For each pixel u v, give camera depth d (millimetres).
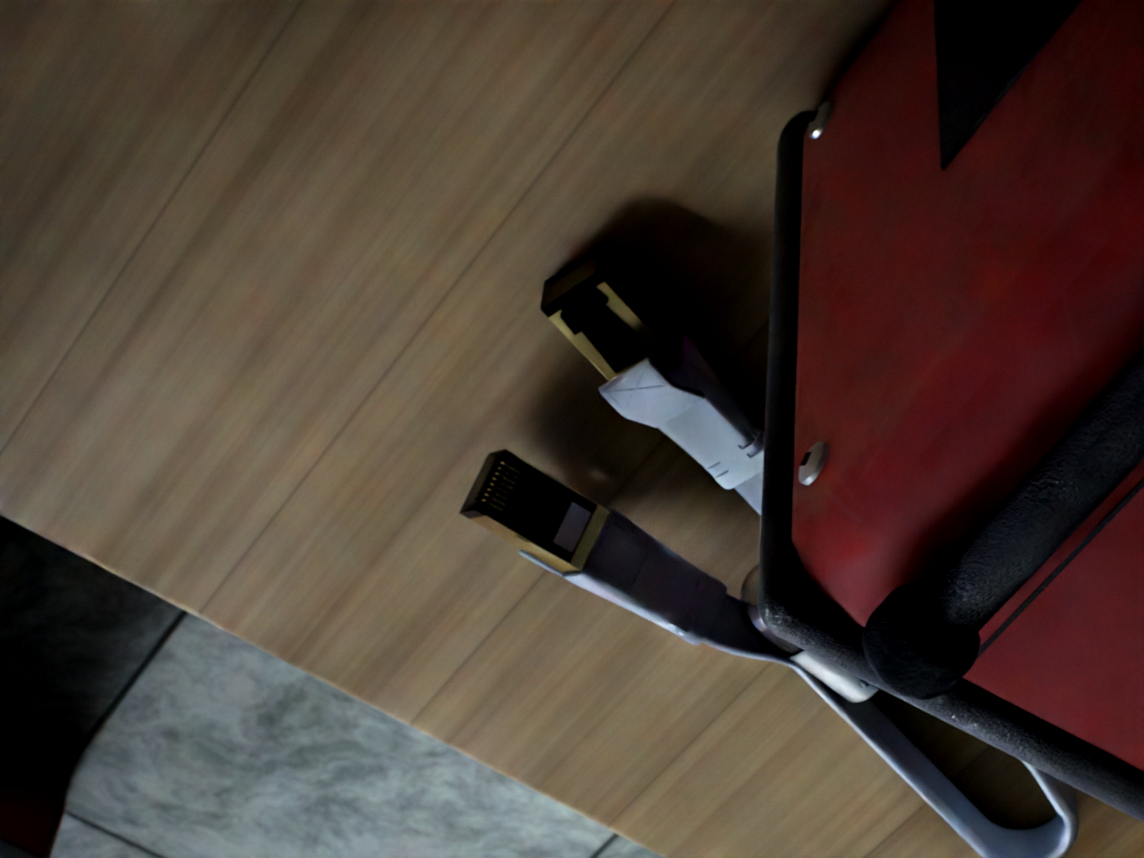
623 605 457
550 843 1839
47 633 1722
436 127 412
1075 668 326
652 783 508
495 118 410
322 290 433
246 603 481
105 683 1750
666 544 467
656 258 427
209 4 399
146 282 434
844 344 338
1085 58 308
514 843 1840
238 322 438
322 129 413
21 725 1780
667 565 457
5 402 452
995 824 512
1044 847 507
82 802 1828
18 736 1787
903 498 311
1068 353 295
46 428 455
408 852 1850
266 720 1768
